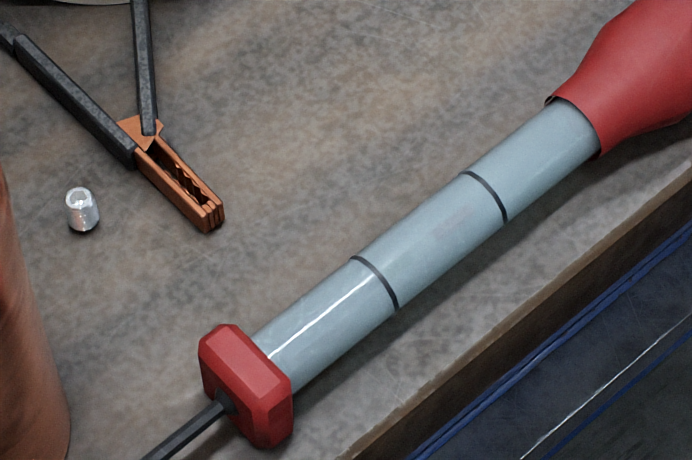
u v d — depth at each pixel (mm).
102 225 655
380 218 654
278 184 662
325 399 617
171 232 653
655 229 672
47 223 656
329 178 663
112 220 656
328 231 651
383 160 666
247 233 652
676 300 743
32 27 702
